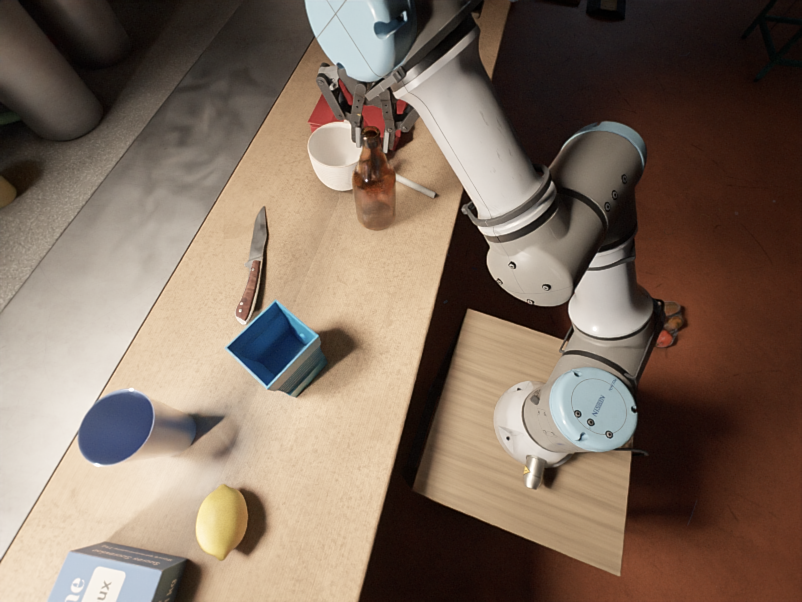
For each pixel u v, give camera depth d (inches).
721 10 96.65
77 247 23.85
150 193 25.70
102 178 26.22
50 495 18.02
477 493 21.53
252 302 21.66
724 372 56.97
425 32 7.88
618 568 20.09
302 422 19.51
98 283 22.80
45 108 25.22
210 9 34.71
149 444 15.26
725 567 46.66
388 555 46.91
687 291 62.68
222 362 20.81
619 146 12.34
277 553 17.12
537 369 24.58
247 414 19.66
